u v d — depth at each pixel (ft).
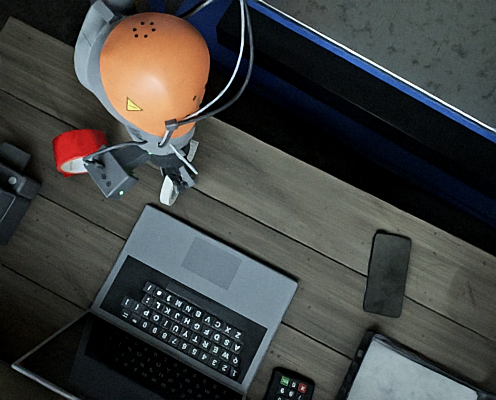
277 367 2.712
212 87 5.647
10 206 2.638
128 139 2.942
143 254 2.768
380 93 4.528
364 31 3.332
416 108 4.503
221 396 2.493
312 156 5.505
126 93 1.614
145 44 1.541
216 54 4.947
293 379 2.636
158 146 1.924
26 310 2.763
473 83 3.268
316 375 2.705
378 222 2.858
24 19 5.791
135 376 2.308
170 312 2.707
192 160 2.920
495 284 2.797
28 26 3.071
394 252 2.798
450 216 5.389
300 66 4.573
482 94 3.255
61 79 3.009
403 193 5.434
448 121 4.482
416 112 4.496
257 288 2.736
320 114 4.838
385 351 2.705
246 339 2.687
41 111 2.974
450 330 2.752
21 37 3.057
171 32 1.560
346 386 2.568
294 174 2.907
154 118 1.703
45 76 3.012
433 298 2.782
